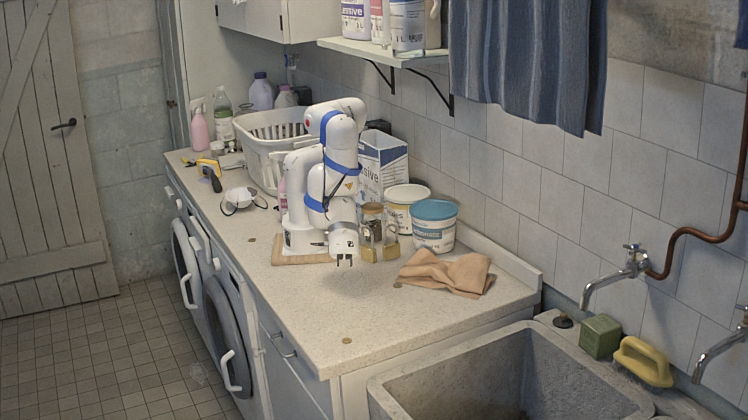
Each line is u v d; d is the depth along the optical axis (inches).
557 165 57.95
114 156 130.12
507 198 66.22
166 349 117.06
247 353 80.05
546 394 58.91
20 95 111.79
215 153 106.12
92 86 122.92
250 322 75.15
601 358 53.98
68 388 105.32
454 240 71.93
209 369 111.17
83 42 118.78
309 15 79.53
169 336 121.15
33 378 107.62
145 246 140.20
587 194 55.12
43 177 120.19
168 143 134.86
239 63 112.93
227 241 76.44
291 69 110.83
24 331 122.61
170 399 103.27
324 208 61.94
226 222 81.62
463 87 41.00
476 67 38.75
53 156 119.66
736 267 41.48
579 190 55.97
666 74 43.82
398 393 54.60
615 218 52.51
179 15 104.91
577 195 56.36
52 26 110.55
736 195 39.50
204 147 110.53
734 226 40.45
